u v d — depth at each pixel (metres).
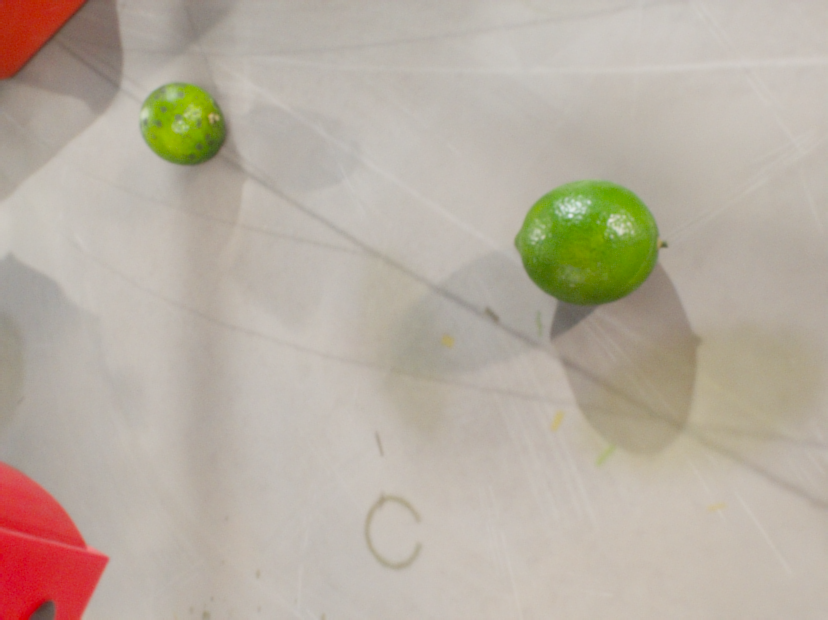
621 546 0.230
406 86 0.311
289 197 0.343
